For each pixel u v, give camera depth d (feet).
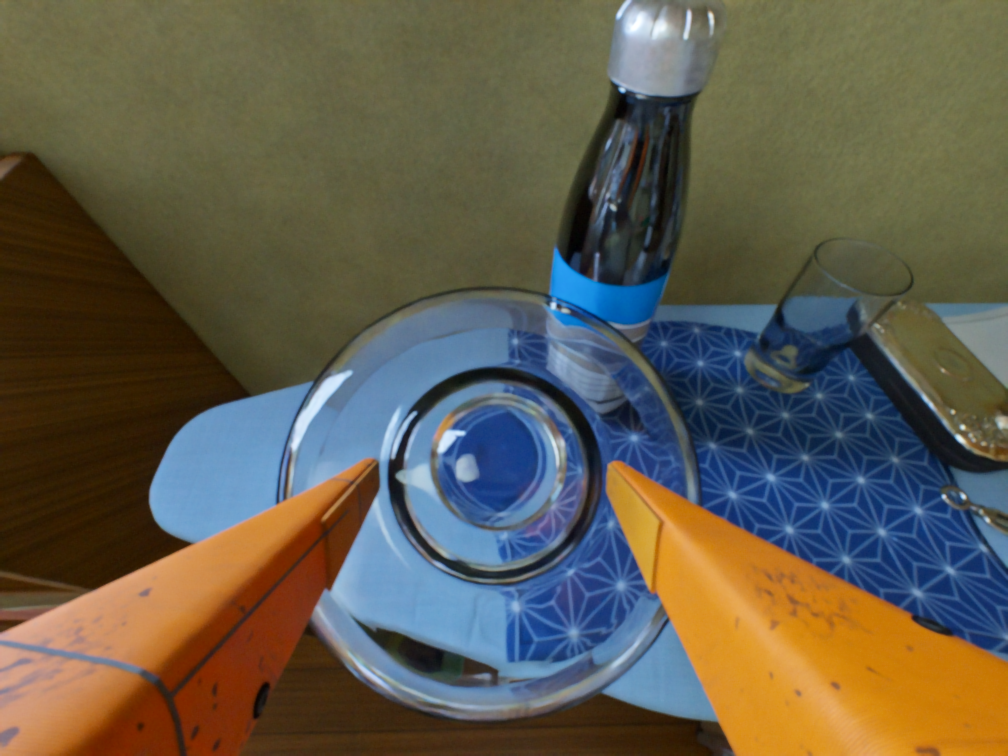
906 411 1.160
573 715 2.846
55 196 1.247
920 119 1.170
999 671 0.170
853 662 0.174
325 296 1.668
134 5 0.942
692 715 0.840
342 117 1.138
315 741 2.758
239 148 1.199
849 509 1.050
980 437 1.034
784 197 1.355
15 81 1.056
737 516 1.035
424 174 1.271
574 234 0.731
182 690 0.170
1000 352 1.332
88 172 1.247
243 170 1.251
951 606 0.929
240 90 1.081
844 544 1.005
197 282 1.598
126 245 1.457
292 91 1.086
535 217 1.398
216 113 1.124
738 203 1.370
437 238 1.457
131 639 0.177
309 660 3.002
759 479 1.091
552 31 0.994
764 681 0.192
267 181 1.280
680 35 0.497
